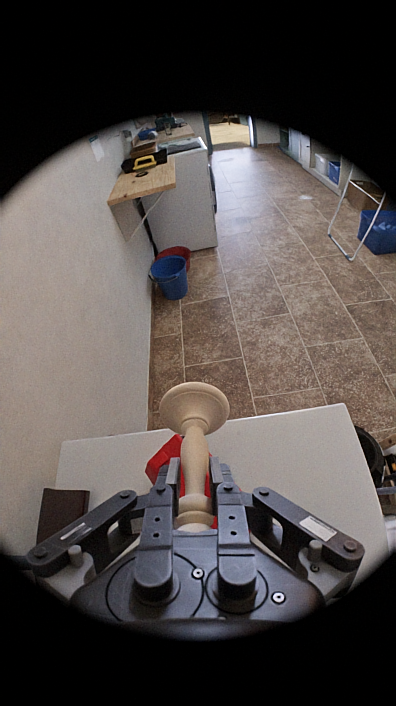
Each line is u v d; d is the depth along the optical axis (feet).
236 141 14.861
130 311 4.409
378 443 2.884
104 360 3.104
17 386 1.633
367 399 4.022
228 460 1.327
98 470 1.428
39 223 2.035
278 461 1.275
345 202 7.723
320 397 4.218
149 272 6.394
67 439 2.115
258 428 1.390
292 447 1.299
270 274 6.162
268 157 11.616
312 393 4.286
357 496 1.105
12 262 1.681
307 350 4.771
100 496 1.342
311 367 4.559
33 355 1.845
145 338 5.104
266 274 6.188
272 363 4.763
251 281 6.141
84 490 1.271
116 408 3.234
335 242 6.395
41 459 1.746
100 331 3.109
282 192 8.740
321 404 4.148
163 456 1.139
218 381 4.772
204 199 5.965
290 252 6.528
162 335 5.705
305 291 5.630
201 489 0.508
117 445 1.493
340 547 0.248
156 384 5.004
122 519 0.362
